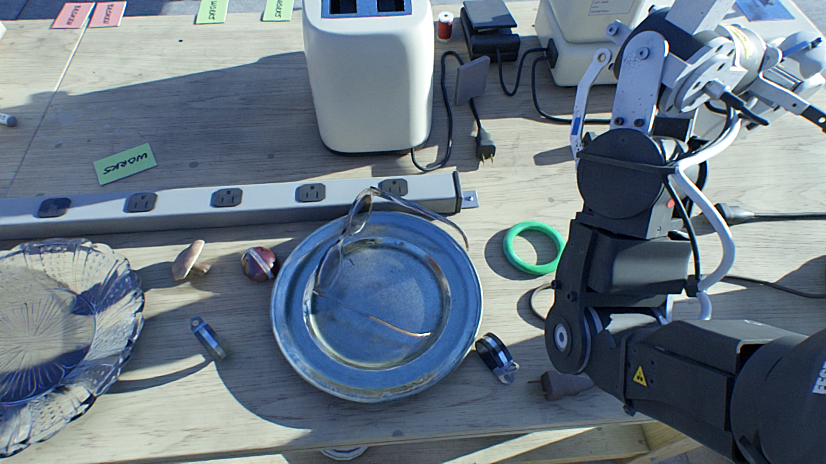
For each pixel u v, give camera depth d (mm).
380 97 603
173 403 503
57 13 2360
